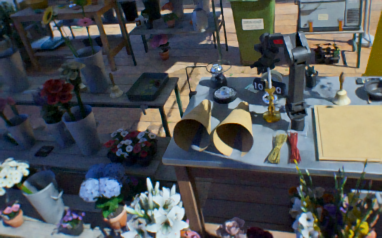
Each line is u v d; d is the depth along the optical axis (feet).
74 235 6.050
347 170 4.162
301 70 4.367
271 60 5.329
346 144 4.464
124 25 13.124
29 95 7.497
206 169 4.905
